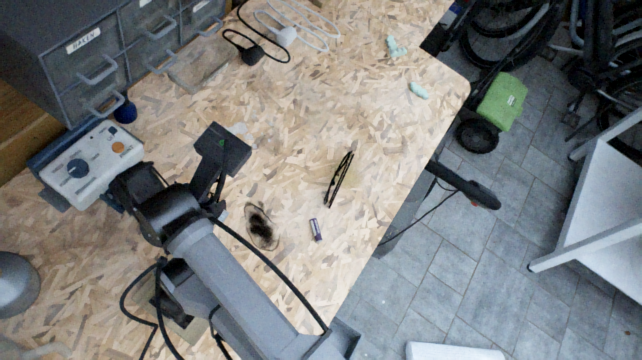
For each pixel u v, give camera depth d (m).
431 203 2.153
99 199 0.796
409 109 1.090
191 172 0.865
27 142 0.770
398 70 1.143
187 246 0.472
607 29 2.152
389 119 1.058
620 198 2.167
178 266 0.612
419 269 1.972
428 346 1.760
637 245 2.053
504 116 2.192
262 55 1.020
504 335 1.928
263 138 0.943
